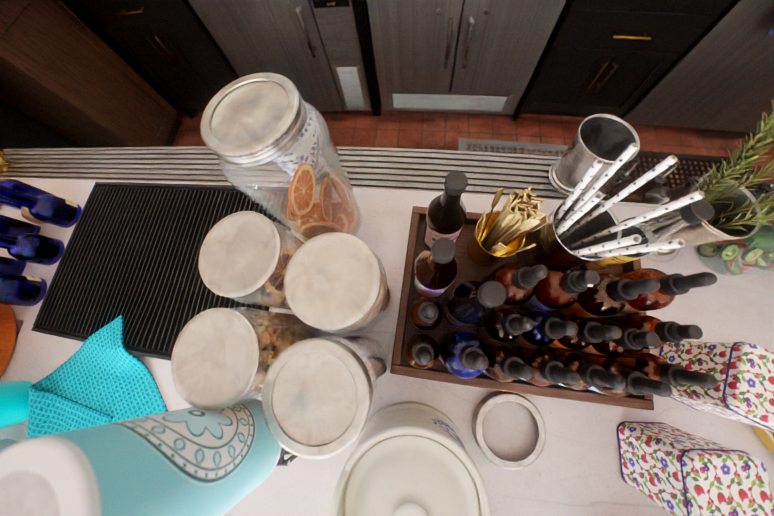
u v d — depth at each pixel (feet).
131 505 0.378
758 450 0.933
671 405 1.017
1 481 0.350
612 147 1.189
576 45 3.912
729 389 0.773
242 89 0.722
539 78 4.561
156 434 0.495
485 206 1.364
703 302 1.121
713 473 0.695
